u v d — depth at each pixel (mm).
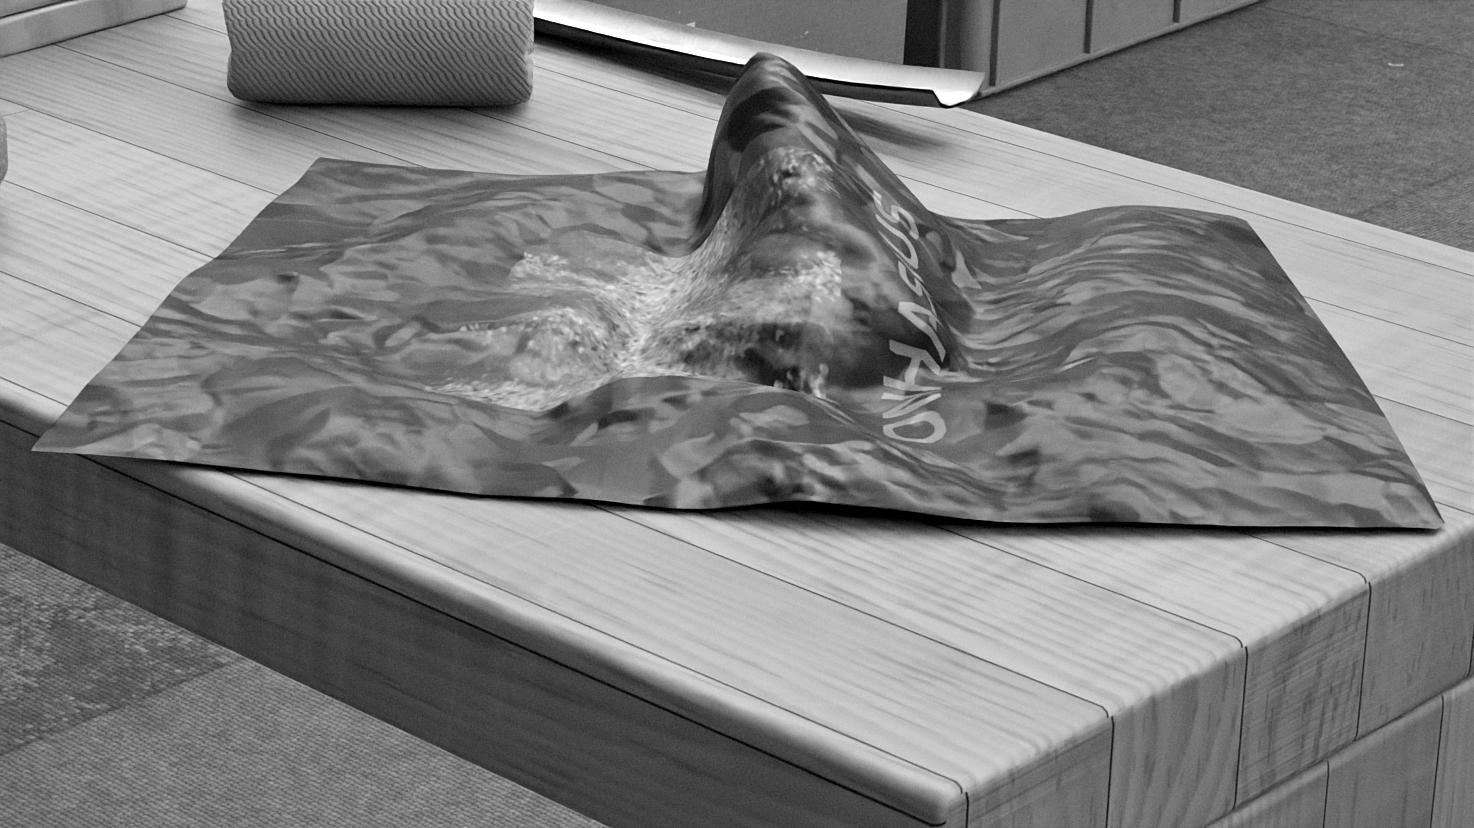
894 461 829
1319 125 2610
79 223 991
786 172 933
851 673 752
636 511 824
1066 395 862
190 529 841
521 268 950
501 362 891
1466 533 828
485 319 909
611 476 829
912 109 1103
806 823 730
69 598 1842
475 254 953
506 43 1070
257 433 849
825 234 913
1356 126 2610
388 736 1713
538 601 780
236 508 828
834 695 742
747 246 929
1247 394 872
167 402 866
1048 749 726
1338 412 872
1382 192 2477
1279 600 789
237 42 1068
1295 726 794
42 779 1666
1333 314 951
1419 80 2716
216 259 958
